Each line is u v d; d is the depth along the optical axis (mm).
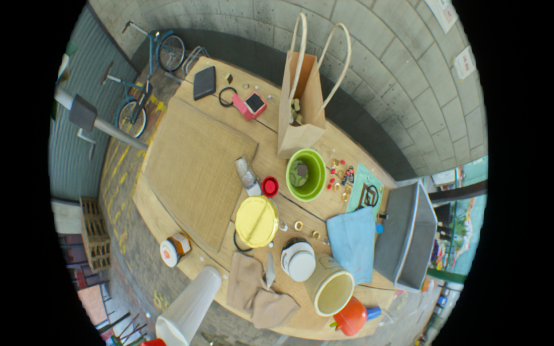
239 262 285
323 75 899
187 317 106
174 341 55
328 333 224
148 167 321
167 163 329
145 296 707
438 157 394
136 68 1274
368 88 694
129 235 891
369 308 233
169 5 722
